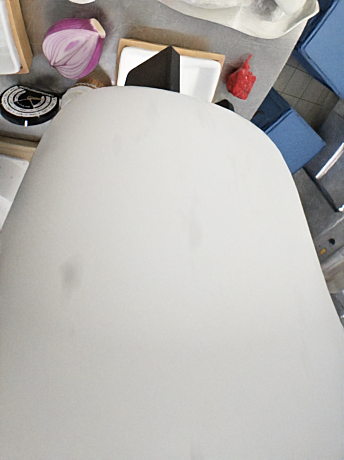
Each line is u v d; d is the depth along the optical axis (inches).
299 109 56.41
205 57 9.82
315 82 55.29
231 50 11.48
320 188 39.60
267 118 43.47
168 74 2.17
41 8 9.96
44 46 8.24
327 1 40.22
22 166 10.65
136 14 10.58
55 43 8.35
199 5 8.88
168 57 2.43
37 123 8.49
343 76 41.24
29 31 10.07
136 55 9.52
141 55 9.06
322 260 26.10
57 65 8.94
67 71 8.66
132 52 8.91
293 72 53.48
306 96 55.80
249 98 12.21
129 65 9.41
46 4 9.96
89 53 8.60
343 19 38.42
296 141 43.07
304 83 54.75
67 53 8.91
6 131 10.92
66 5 10.10
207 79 9.86
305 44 38.13
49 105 9.74
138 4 10.51
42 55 10.37
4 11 8.12
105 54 10.76
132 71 2.73
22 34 9.31
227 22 9.72
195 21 10.97
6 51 9.22
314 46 38.51
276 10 9.90
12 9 8.56
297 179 48.32
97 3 10.27
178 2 10.50
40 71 10.51
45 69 10.52
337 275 30.12
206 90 9.82
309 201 40.35
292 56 52.50
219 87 11.81
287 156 43.79
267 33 10.85
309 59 38.90
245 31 10.91
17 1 9.38
